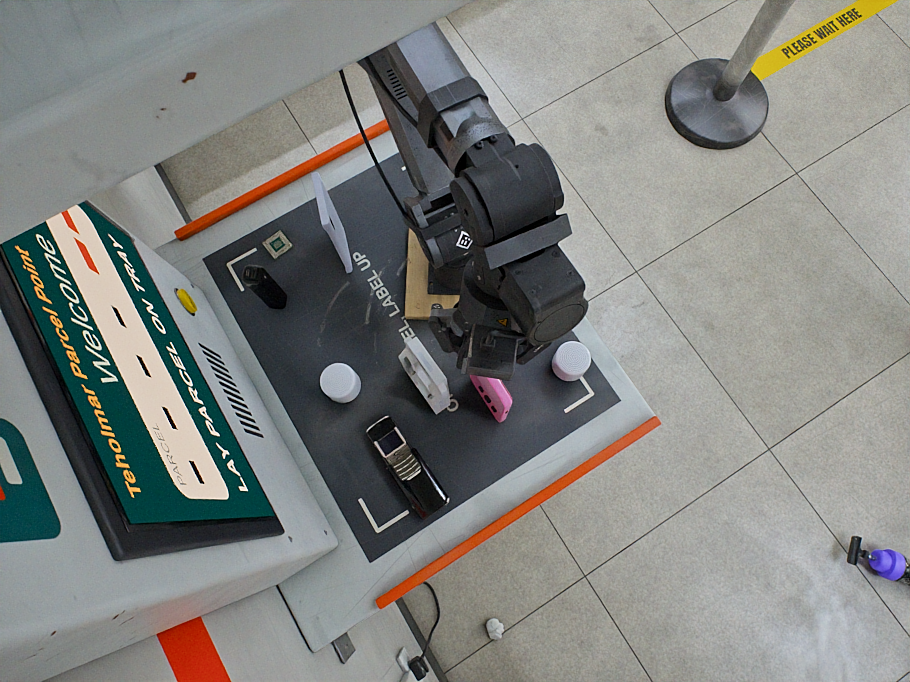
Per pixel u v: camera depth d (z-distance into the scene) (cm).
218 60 18.9
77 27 17.8
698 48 193.5
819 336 168.7
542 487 80.1
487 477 80.2
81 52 17.6
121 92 18.0
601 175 181.7
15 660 24.6
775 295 171.8
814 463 159.6
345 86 64.5
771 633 148.9
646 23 196.0
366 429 81.9
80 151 19.0
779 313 170.4
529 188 44.1
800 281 172.9
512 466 80.6
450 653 147.7
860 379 165.5
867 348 167.8
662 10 197.3
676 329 169.2
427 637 148.6
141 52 17.7
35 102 17.3
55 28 17.8
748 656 147.6
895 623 149.6
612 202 179.4
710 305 171.0
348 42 21.2
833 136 185.2
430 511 77.2
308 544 64.3
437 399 74.6
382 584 77.0
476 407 82.7
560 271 47.1
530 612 150.1
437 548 78.1
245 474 55.2
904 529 155.3
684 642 148.4
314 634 75.5
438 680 136.3
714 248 175.6
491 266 46.3
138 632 39.0
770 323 169.7
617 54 192.9
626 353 167.4
